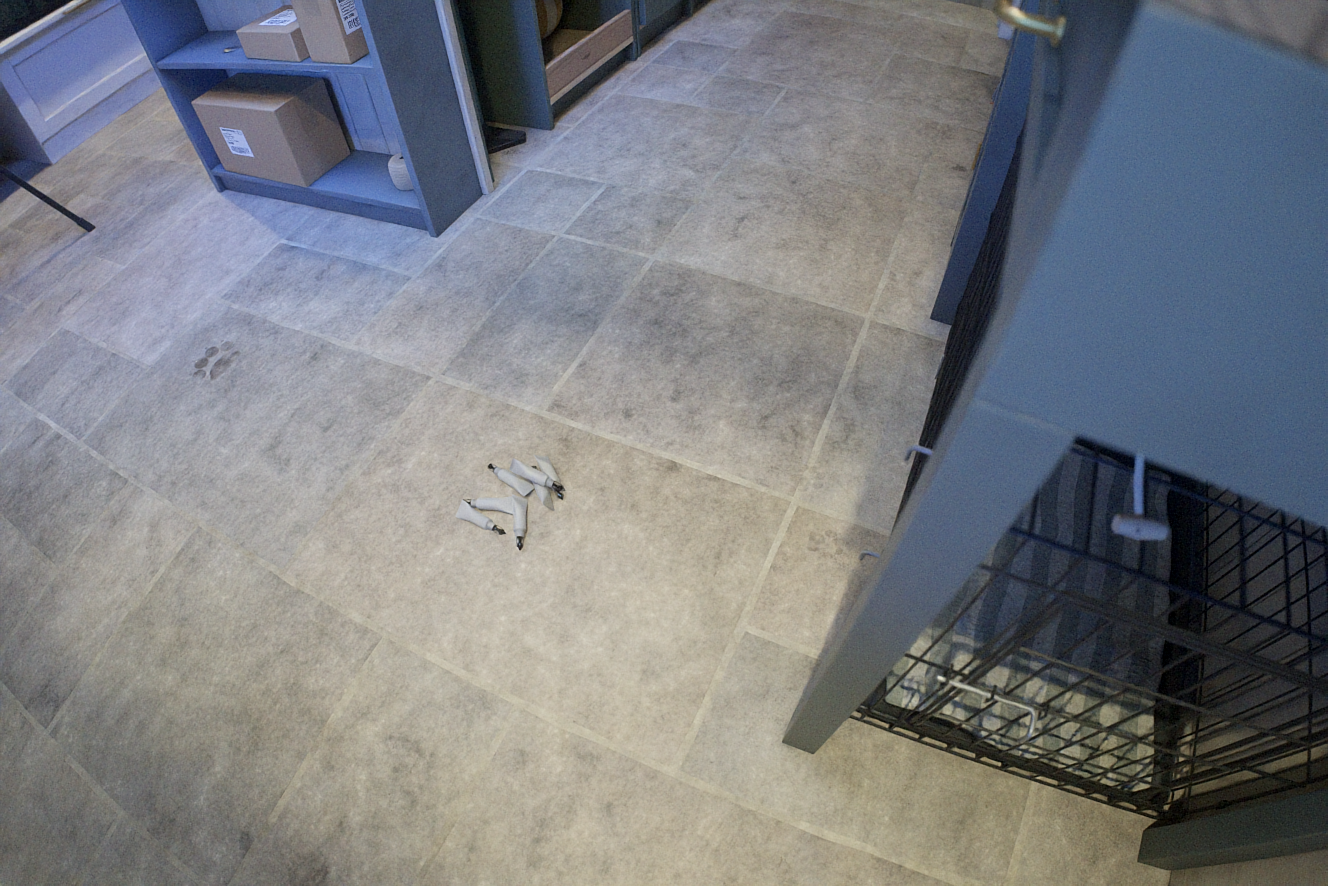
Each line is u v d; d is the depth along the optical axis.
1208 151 0.147
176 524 1.046
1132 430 0.233
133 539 1.029
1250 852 0.539
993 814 0.768
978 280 0.853
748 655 0.909
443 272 1.381
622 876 0.750
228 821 0.774
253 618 0.948
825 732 0.720
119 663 0.899
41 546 1.022
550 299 1.316
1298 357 0.176
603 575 0.983
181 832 0.760
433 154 1.330
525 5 1.416
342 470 1.100
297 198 1.565
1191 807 0.721
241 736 0.843
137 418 1.189
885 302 1.289
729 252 1.382
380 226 1.493
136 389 1.236
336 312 1.328
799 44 2.014
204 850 0.749
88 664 0.896
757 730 0.850
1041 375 0.234
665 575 0.980
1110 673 0.842
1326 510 0.212
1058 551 0.955
